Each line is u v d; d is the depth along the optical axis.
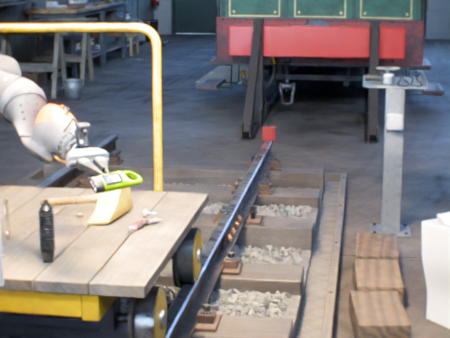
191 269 3.410
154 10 20.008
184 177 6.107
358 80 10.985
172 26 20.139
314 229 5.006
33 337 3.452
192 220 3.333
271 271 4.069
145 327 2.765
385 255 4.493
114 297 2.821
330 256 4.758
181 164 6.236
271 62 9.438
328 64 9.365
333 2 9.301
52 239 2.786
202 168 6.116
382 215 5.208
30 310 2.683
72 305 2.661
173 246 3.003
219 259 4.116
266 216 4.958
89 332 3.416
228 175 6.065
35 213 3.363
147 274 2.706
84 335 3.421
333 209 5.672
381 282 4.109
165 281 4.029
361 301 3.876
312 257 4.743
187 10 20.122
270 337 3.343
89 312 2.658
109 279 2.661
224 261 4.057
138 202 3.525
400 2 9.211
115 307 2.848
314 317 3.931
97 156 2.696
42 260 2.827
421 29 9.172
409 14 9.223
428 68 9.408
